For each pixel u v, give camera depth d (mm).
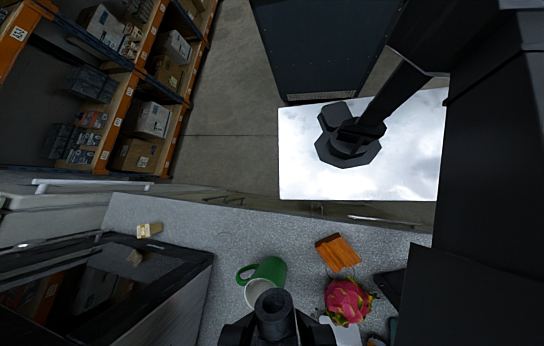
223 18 2022
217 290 380
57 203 454
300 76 1066
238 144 1517
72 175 1227
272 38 803
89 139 1012
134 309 216
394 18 662
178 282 282
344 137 379
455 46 55
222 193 1079
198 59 1779
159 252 378
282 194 491
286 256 363
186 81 1699
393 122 465
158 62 1490
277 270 310
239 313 357
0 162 938
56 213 454
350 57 878
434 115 443
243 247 390
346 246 309
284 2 639
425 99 459
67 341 170
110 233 465
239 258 386
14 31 709
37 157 1062
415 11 62
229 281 379
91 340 173
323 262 342
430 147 427
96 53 1208
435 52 61
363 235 337
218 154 1543
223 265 391
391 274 300
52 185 634
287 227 377
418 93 468
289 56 907
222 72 1797
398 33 71
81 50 1207
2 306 204
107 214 519
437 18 57
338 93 1218
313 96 1287
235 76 1735
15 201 390
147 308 228
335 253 311
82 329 184
